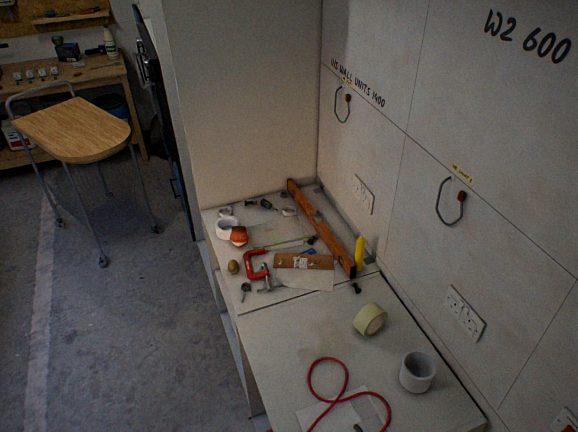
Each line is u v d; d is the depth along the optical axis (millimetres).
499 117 926
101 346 2413
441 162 1148
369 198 1571
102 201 3408
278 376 1327
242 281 1612
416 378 1216
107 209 3331
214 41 1512
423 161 1223
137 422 2090
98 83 3324
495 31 879
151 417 2107
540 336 966
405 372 1243
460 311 1209
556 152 816
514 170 922
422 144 1208
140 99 4054
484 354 1173
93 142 2410
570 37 736
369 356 1370
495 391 1167
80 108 2730
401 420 1216
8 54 3463
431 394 1271
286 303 1537
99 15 3391
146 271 2837
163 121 2258
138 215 3271
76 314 2582
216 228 1771
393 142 1348
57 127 2547
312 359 1368
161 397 2184
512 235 973
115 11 3551
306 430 1200
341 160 1748
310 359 1368
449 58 1025
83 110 2708
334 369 1340
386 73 1291
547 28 772
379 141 1427
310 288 1581
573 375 905
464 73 991
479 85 957
